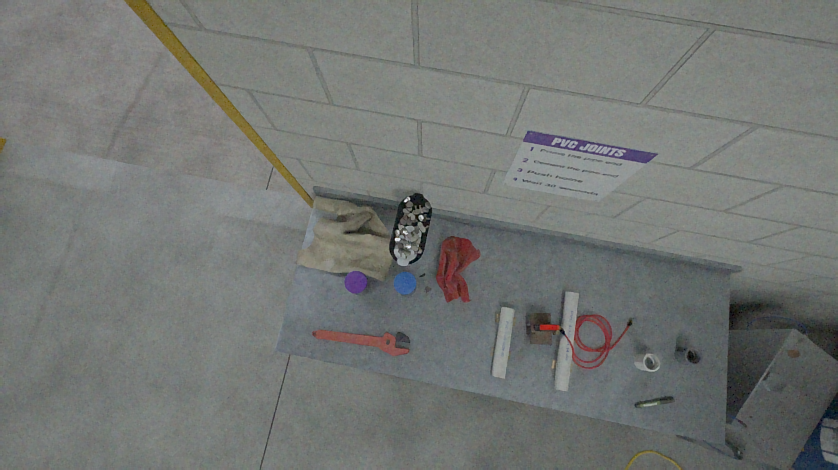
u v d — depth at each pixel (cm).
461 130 99.9
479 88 82.3
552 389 153.9
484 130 97.8
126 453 231.9
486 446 232.1
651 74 69.2
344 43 77.1
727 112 74.7
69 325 247.9
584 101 79.7
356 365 156.0
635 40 62.9
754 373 166.0
